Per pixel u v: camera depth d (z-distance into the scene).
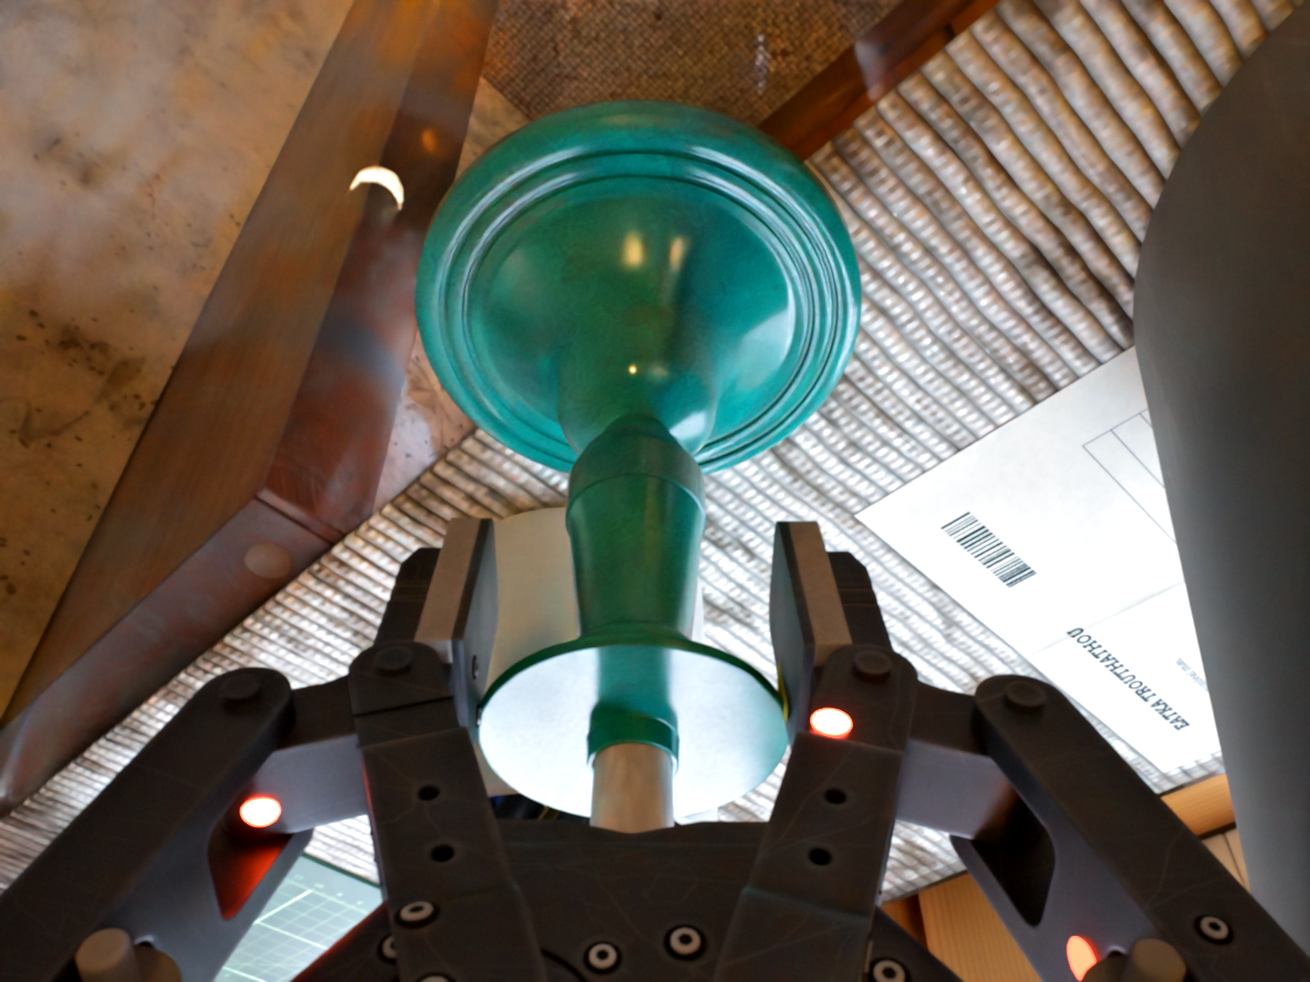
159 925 0.123
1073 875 0.127
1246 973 0.108
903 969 0.110
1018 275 0.260
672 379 0.227
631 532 0.198
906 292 0.264
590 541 0.200
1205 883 0.118
